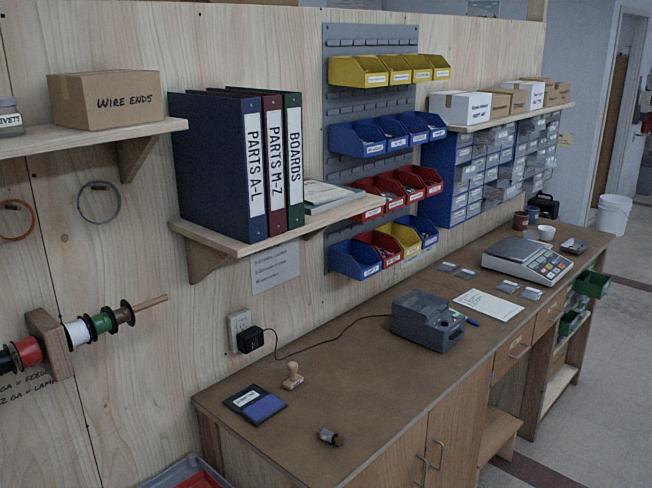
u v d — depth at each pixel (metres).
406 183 1.813
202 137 1.090
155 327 1.279
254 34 1.273
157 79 0.940
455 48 1.956
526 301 1.916
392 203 1.644
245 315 1.471
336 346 1.649
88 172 1.059
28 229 0.998
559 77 4.577
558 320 2.233
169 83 1.141
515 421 2.298
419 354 1.604
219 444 1.419
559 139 4.734
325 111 1.522
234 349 1.473
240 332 1.461
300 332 1.704
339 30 1.479
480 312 1.837
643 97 5.380
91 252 1.108
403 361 1.570
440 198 1.954
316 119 1.508
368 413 1.353
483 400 1.714
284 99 1.051
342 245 1.727
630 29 5.816
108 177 1.093
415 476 1.458
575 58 4.438
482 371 1.634
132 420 1.297
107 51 1.022
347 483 1.177
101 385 1.206
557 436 2.520
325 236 1.668
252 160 1.029
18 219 0.980
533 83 2.179
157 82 0.942
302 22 1.375
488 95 1.867
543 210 4.687
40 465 1.138
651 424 2.576
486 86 2.210
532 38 2.430
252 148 1.021
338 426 1.308
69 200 1.044
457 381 1.491
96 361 1.181
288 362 1.569
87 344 1.154
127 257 1.175
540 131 2.464
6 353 0.942
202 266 1.252
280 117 1.053
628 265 4.409
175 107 1.129
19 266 1.003
